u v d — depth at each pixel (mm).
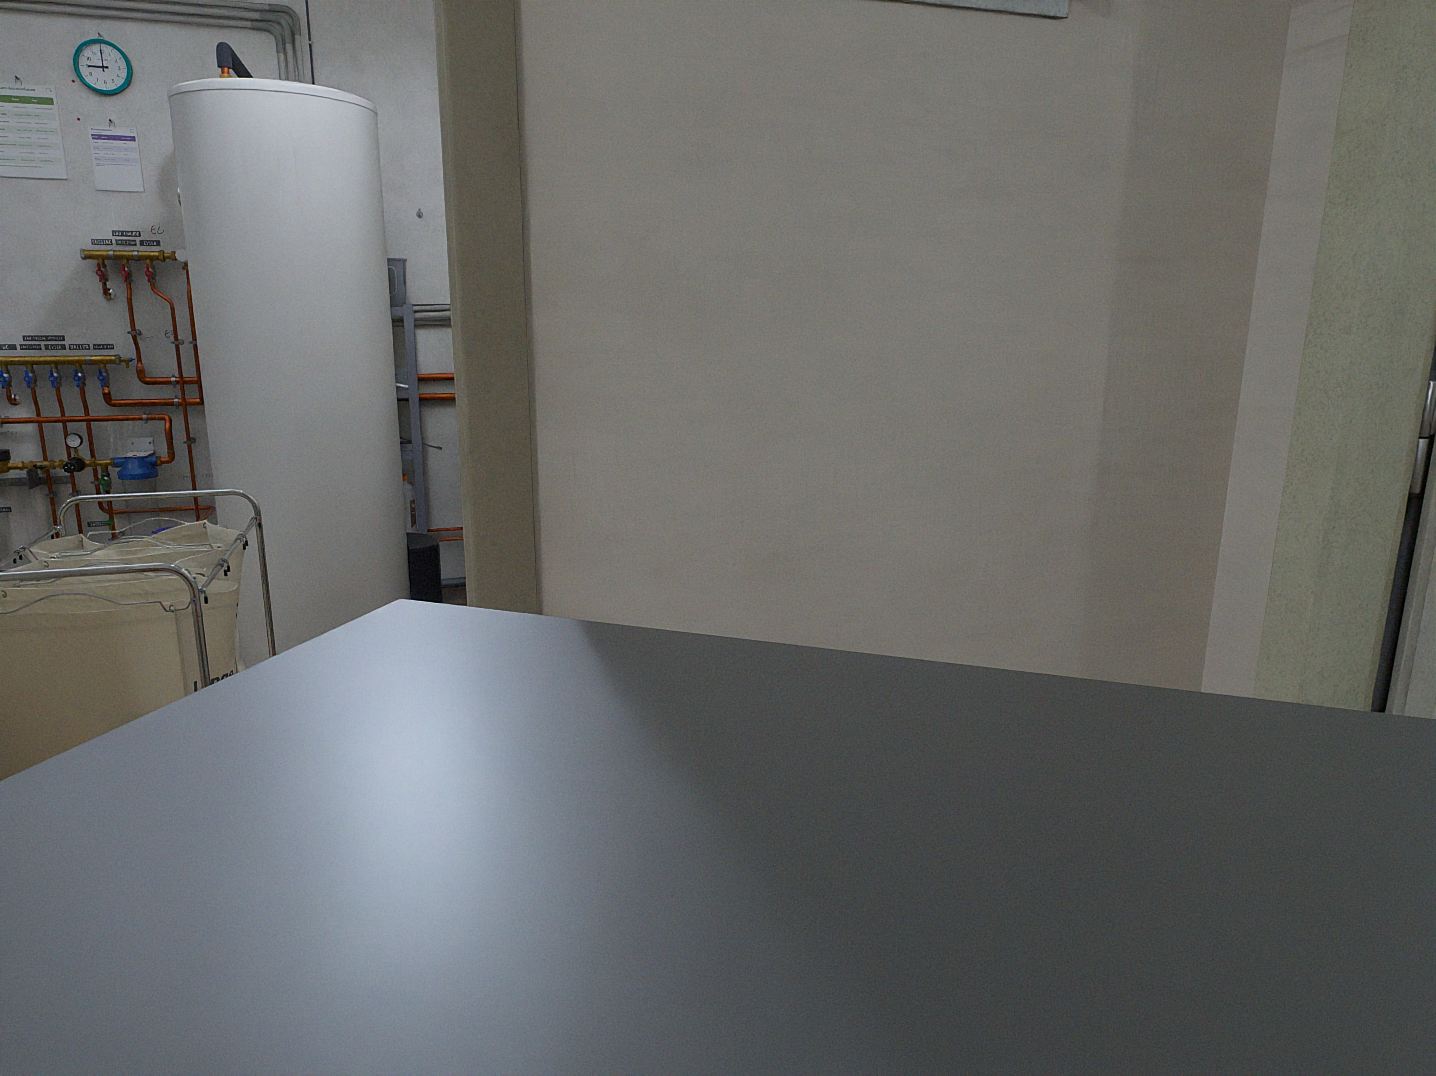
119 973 195
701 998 189
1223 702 332
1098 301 927
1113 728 311
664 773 279
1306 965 199
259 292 2633
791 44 789
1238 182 942
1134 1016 184
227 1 3282
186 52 3302
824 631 921
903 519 918
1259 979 195
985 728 310
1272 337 958
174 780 273
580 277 782
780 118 799
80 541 2193
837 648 929
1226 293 967
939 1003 188
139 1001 187
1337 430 886
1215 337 975
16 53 3168
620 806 261
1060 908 217
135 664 1713
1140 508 996
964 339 894
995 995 190
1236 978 195
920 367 888
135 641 1705
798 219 823
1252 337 981
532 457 803
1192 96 906
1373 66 831
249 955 200
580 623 410
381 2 3436
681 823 252
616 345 802
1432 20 806
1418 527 959
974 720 316
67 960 198
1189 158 920
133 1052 174
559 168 758
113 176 3317
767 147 802
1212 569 1042
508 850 239
